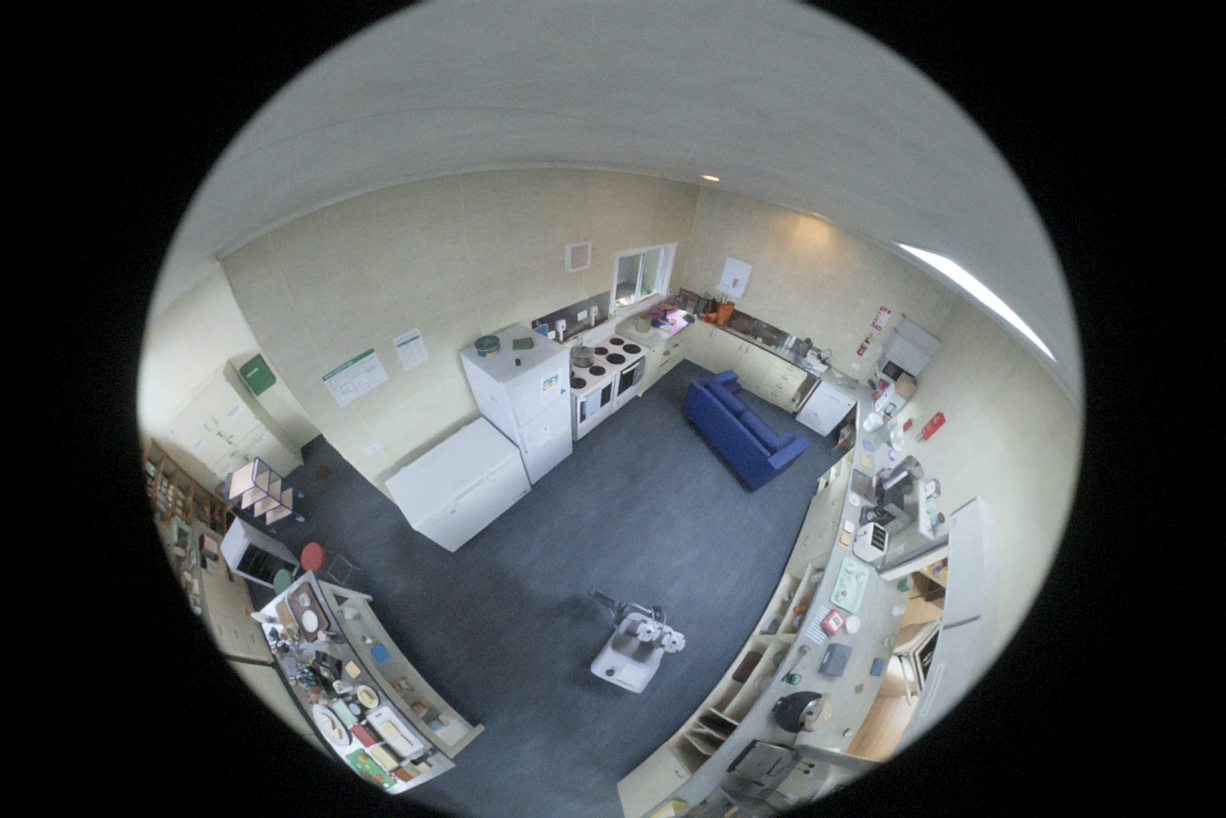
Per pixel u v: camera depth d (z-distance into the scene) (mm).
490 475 2145
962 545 702
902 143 97
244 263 544
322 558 1461
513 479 2511
